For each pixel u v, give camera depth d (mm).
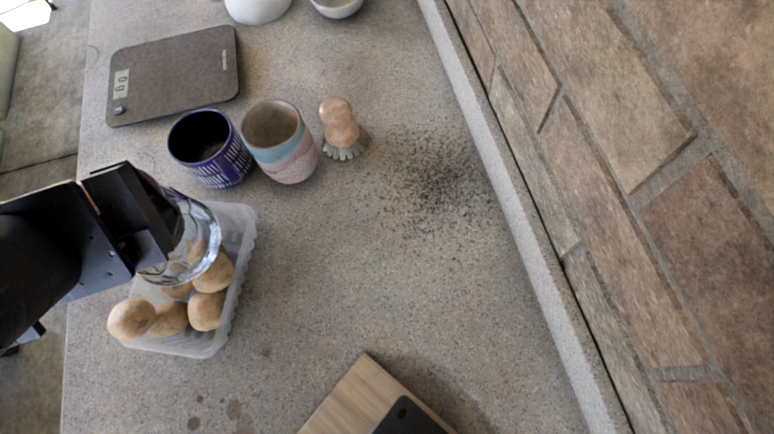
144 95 628
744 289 209
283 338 486
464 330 474
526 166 454
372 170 566
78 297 258
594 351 390
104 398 474
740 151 191
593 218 341
